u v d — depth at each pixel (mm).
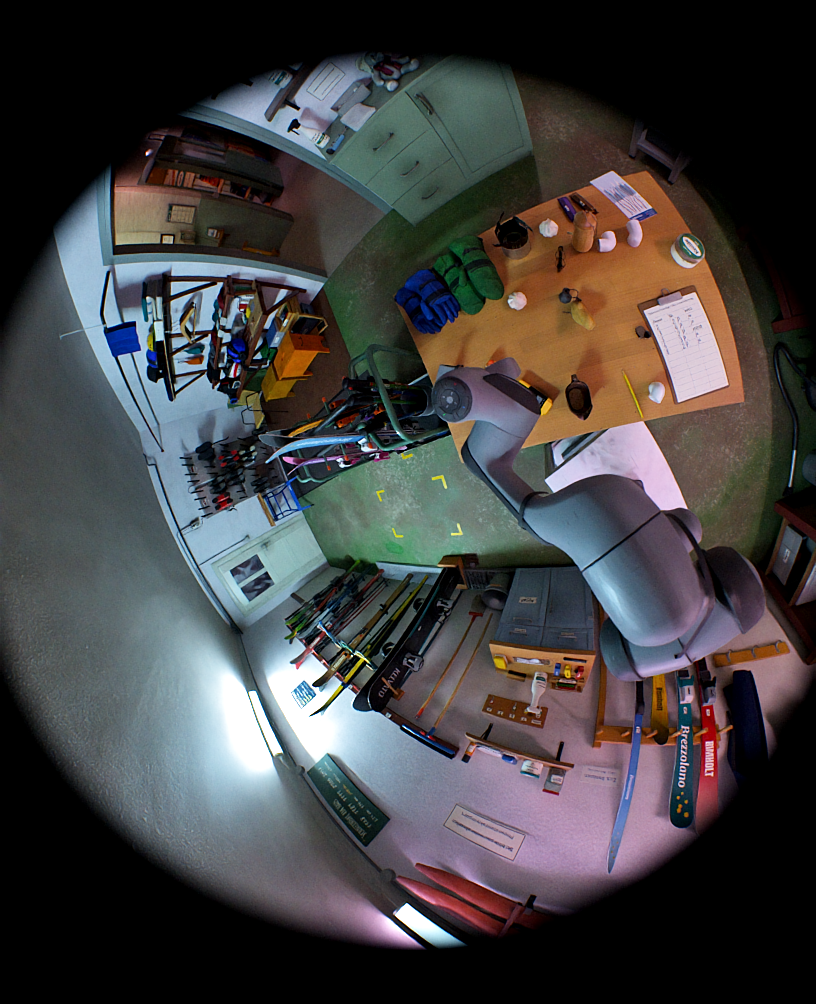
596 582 147
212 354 1484
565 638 853
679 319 186
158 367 1020
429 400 963
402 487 2114
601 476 165
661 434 708
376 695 1103
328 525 3438
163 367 1098
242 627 2641
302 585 3685
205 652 1125
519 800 343
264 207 899
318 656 1813
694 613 64
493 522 1681
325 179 778
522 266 387
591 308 345
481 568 1923
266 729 908
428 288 525
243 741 614
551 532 211
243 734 678
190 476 2364
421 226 873
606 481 153
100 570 389
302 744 884
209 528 2574
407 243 1001
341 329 1716
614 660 142
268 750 727
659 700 356
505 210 569
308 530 3961
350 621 2219
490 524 1705
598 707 575
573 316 374
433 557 2265
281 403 2891
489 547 1797
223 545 2715
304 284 1444
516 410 271
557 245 290
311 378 2250
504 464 338
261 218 980
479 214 658
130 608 514
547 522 216
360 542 3029
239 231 994
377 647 1674
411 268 1110
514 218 259
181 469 2283
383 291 1319
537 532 240
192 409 2295
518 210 532
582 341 411
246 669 1722
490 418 287
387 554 2749
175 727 295
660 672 93
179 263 489
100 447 621
